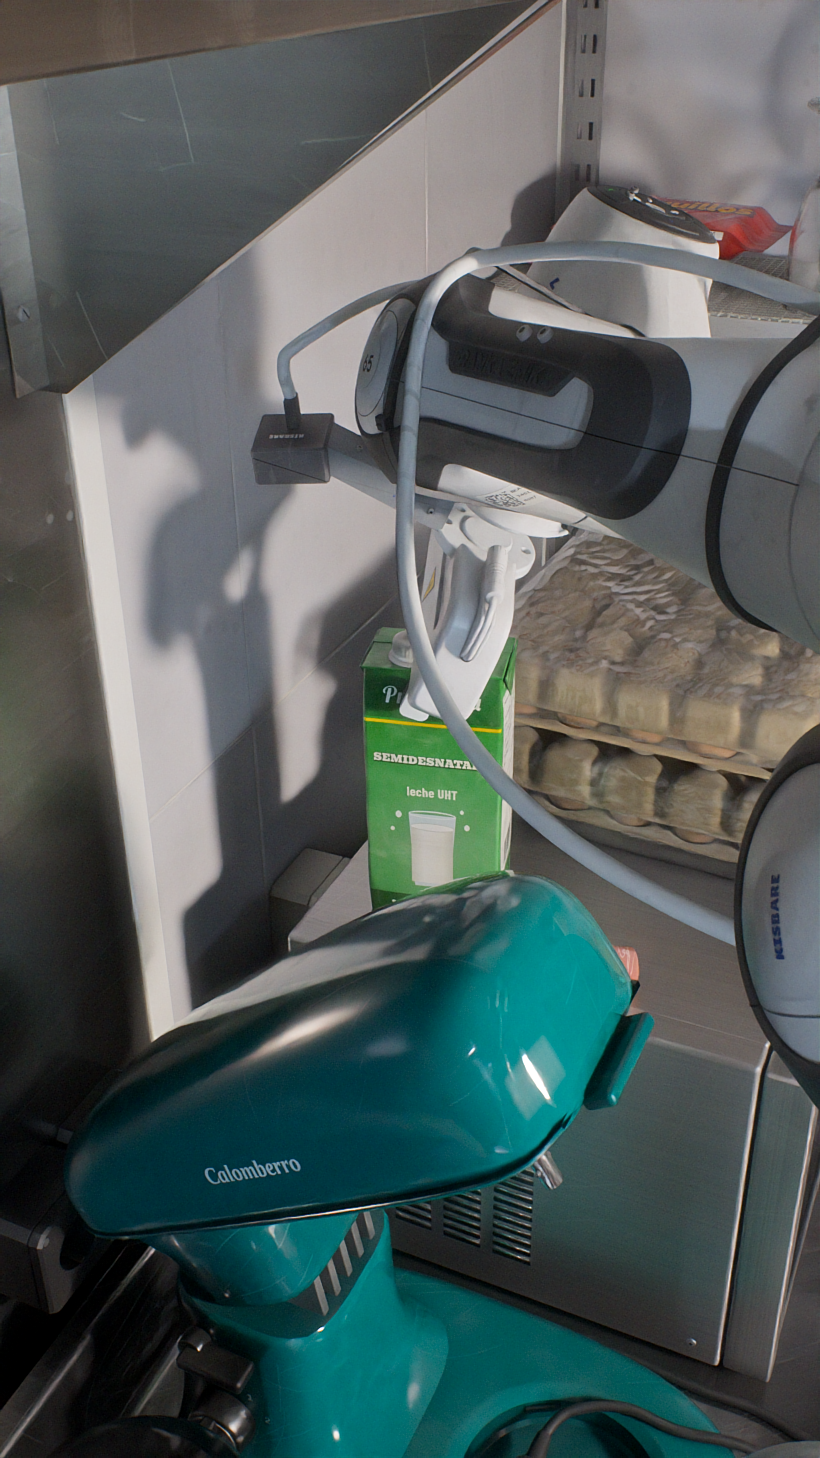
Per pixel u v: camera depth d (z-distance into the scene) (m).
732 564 0.465
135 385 0.845
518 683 1.007
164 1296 0.988
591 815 1.032
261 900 1.139
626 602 1.077
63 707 0.838
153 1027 1.008
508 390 0.543
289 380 0.782
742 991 0.898
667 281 0.667
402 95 0.615
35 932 0.857
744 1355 0.956
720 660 0.999
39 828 0.840
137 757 0.919
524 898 0.683
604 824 1.021
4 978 0.837
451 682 0.778
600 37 1.351
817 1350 0.998
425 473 0.634
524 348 0.536
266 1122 0.695
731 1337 0.954
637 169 1.405
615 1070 0.664
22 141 0.704
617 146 1.402
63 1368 0.886
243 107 0.648
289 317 0.997
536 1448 0.883
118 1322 0.935
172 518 0.910
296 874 1.162
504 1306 0.976
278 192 0.660
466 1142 0.641
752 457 0.450
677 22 1.329
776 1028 0.334
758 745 0.941
